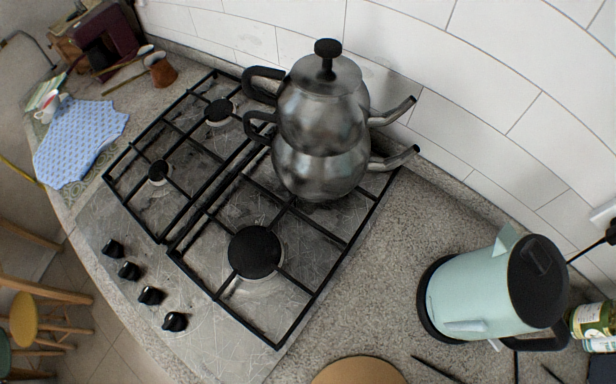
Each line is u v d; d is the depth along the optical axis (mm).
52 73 794
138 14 656
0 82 597
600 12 112
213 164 530
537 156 300
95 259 441
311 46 428
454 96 335
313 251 452
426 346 380
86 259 440
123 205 457
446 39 274
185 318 399
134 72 702
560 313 194
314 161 364
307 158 365
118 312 398
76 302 1136
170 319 366
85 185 518
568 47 168
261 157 535
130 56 724
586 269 345
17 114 762
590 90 177
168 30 645
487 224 471
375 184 507
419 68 338
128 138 576
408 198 498
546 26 172
